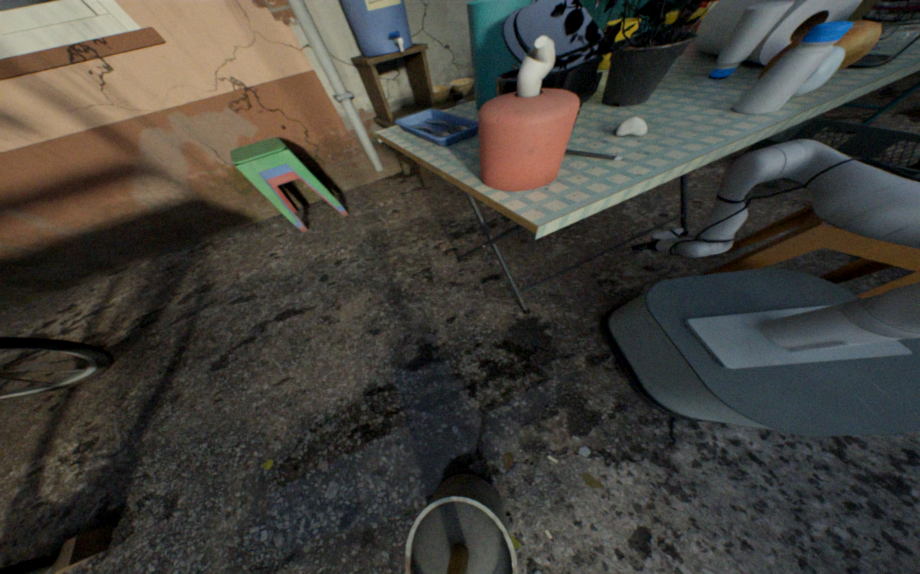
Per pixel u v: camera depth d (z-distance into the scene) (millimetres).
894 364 473
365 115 1460
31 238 1253
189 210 1463
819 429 430
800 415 446
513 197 342
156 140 1162
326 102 1328
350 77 1288
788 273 621
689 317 587
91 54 904
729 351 520
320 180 1661
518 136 274
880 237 380
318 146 1486
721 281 633
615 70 438
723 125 382
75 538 655
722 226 624
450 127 508
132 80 994
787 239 629
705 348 539
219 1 934
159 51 966
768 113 385
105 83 972
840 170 417
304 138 1420
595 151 388
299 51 1132
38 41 868
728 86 467
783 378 484
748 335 534
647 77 426
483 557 462
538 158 299
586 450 670
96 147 1097
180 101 1097
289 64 1152
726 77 495
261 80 1154
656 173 329
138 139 1134
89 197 1223
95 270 1506
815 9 421
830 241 580
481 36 431
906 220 349
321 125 1404
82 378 1027
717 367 513
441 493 562
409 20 1209
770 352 508
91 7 865
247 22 1002
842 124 1199
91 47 892
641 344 672
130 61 956
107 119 1048
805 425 436
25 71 875
